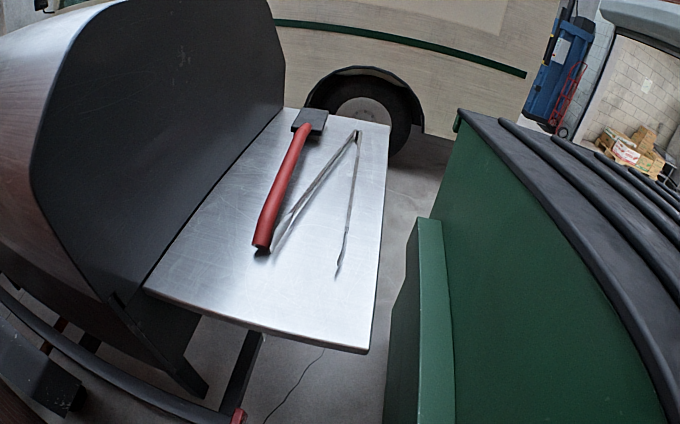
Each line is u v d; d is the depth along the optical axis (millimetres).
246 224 434
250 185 505
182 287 335
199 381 559
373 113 2106
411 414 432
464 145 700
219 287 346
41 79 153
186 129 368
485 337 404
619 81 3450
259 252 398
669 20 1398
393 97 1922
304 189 516
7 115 154
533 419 235
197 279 348
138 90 256
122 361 964
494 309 402
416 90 1839
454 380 456
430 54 1670
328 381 1088
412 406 441
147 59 253
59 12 1601
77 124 189
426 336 521
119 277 280
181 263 362
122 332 328
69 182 193
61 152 178
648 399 113
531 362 278
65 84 163
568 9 3292
